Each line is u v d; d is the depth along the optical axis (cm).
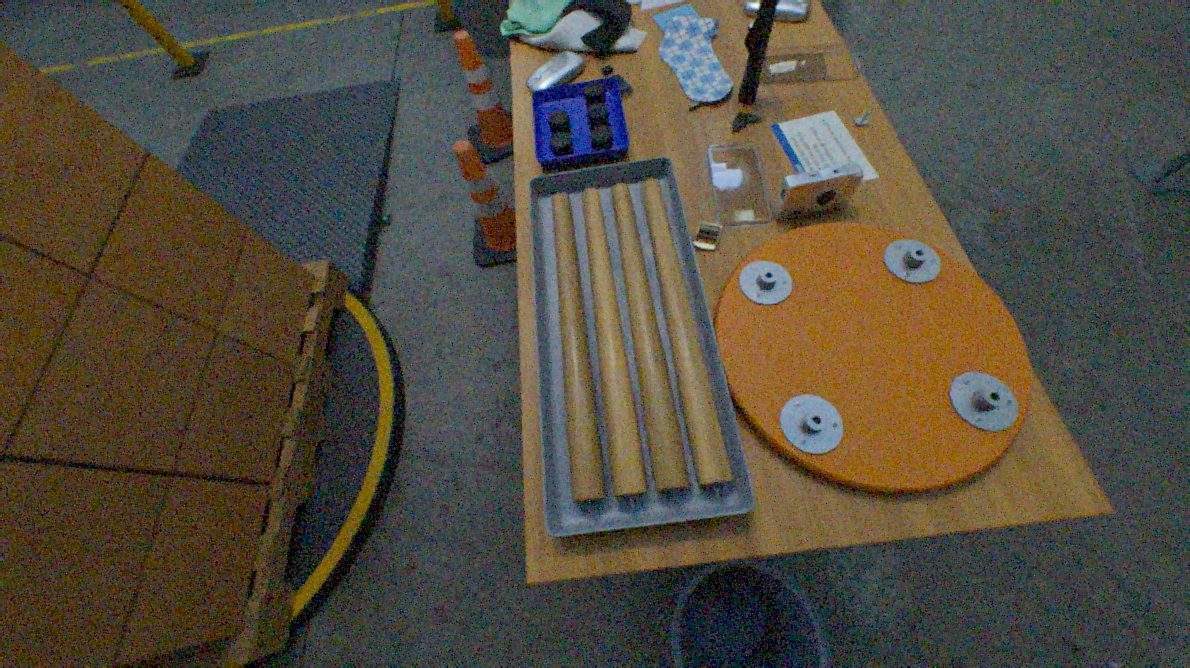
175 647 89.8
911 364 43.1
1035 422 41.8
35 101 80.0
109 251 88.4
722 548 39.9
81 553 77.2
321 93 223.8
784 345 45.3
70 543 75.9
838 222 53.7
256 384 118.4
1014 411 40.1
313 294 146.5
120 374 86.9
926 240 51.4
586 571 40.2
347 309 155.9
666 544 40.5
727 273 52.2
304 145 203.5
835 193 51.3
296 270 140.0
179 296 101.3
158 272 97.3
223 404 107.9
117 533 82.8
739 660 107.7
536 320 48.0
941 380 42.2
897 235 49.5
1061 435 41.1
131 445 87.1
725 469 39.5
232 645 103.1
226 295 113.6
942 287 46.3
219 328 110.2
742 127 62.1
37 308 75.9
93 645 77.0
